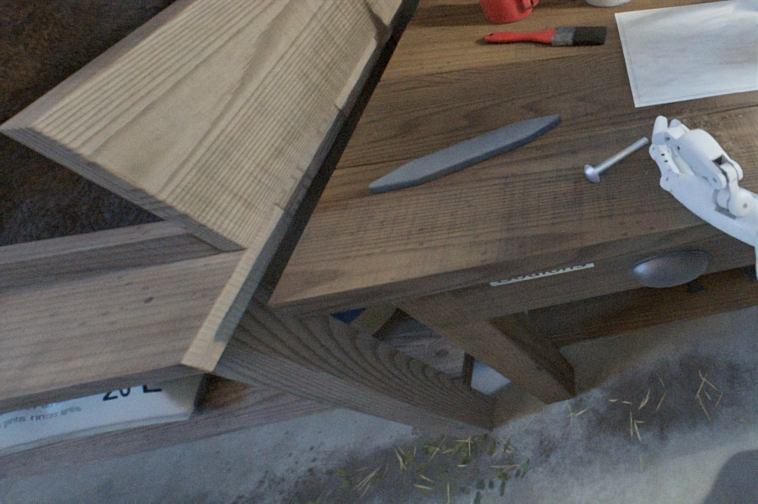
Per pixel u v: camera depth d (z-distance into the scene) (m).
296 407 0.836
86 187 0.430
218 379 0.875
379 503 0.881
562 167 0.468
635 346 1.098
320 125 0.552
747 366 1.058
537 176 0.460
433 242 0.402
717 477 0.902
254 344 0.440
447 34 0.683
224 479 0.916
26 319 0.374
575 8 0.739
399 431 0.973
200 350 0.361
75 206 0.419
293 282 0.375
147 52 0.361
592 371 1.057
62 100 0.301
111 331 0.365
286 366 0.480
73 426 0.777
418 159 0.463
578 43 0.644
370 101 0.561
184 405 0.803
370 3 0.724
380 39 0.741
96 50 0.523
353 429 0.978
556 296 0.512
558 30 0.660
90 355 0.351
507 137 0.486
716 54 0.624
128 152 0.334
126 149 0.333
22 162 0.443
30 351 0.354
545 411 0.996
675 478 0.902
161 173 0.354
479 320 0.566
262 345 0.449
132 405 0.780
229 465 0.933
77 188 0.432
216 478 0.917
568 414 0.991
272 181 0.462
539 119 0.508
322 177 0.597
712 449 0.937
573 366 1.066
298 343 0.494
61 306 0.382
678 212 0.421
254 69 0.465
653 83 0.576
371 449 0.949
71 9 0.549
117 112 0.331
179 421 0.822
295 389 0.537
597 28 0.665
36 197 0.423
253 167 0.442
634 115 0.530
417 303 0.495
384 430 0.975
